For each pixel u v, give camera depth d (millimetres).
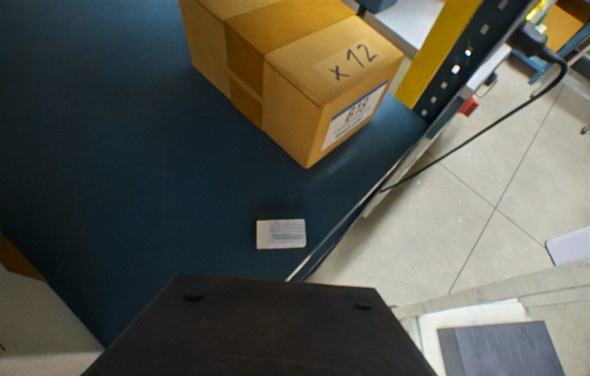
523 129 1887
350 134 348
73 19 333
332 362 66
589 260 435
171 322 71
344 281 1136
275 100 271
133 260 237
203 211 269
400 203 1373
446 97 362
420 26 630
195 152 294
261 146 317
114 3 359
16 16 316
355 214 690
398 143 370
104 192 255
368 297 103
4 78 281
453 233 1370
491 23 285
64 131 272
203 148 299
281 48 251
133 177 267
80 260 228
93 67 311
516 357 837
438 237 1339
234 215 275
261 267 259
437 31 397
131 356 59
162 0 383
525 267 1383
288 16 273
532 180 1681
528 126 1916
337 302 95
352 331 79
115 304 221
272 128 308
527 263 1397
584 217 1645
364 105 306
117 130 285
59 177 252
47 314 180
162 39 352
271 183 300
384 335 80
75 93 292
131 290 227
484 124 1809
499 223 1469
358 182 327
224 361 61
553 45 2000
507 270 1350
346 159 338
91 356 189
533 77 2114
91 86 300
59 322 183
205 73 333
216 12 253
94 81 303
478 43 303
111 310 218
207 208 271
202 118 315
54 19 326
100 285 224
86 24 334
